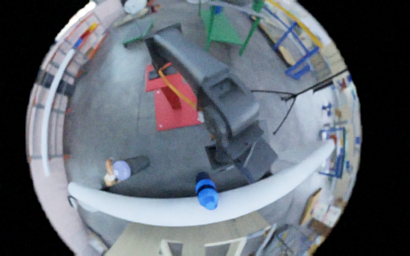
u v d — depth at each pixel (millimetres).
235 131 107
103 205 305
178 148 491
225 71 103
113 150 488
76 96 1154
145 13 1366
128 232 437
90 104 1130
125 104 1122
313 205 831
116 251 200
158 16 1315
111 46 1239
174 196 473
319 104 1161
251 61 1178
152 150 490
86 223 914
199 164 486
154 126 1102
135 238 399
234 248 707
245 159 132
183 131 496
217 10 935
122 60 1184
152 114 1112
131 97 1128
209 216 308
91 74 1184
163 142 493
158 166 484
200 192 291
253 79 1152
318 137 1099
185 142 493
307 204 973
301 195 1015
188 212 320
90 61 1194
